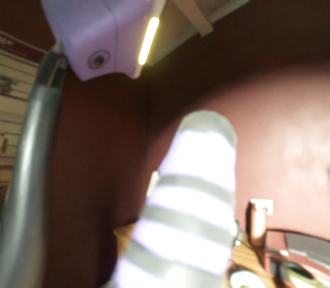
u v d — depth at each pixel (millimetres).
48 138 169
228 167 130
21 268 118
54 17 161
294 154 594
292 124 620
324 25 544
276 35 711
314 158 522
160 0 191
